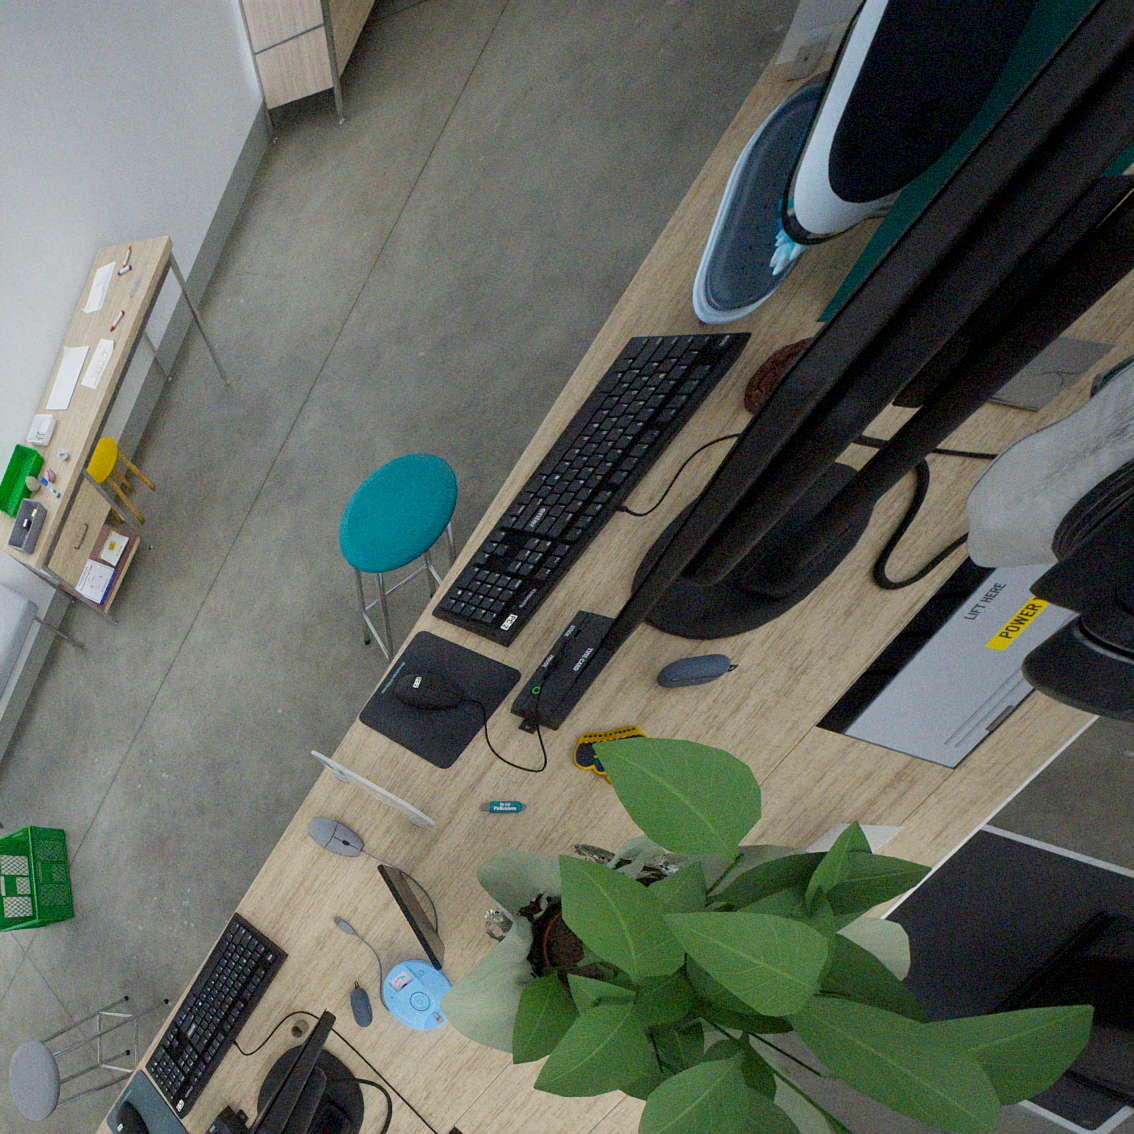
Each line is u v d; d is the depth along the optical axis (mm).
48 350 1996
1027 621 408
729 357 511
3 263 1755
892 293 209
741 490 280
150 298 1746
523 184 1536
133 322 1750
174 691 2197
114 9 1611
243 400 2114
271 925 787
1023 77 342
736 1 1275
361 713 729
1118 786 874
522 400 1484
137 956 2186
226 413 2163
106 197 1862
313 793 765
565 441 595
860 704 524
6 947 2761
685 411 528
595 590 580
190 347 2330
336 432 1840
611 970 369
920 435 326
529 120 1543
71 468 1891
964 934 808
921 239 206
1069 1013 198
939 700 431
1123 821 868
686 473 542
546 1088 242
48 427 1959
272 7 1760
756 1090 268
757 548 495
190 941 2025
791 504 323
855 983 264
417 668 688
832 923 236
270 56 1884
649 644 547
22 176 1670
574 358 1415
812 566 465
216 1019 801
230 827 1960
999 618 417
